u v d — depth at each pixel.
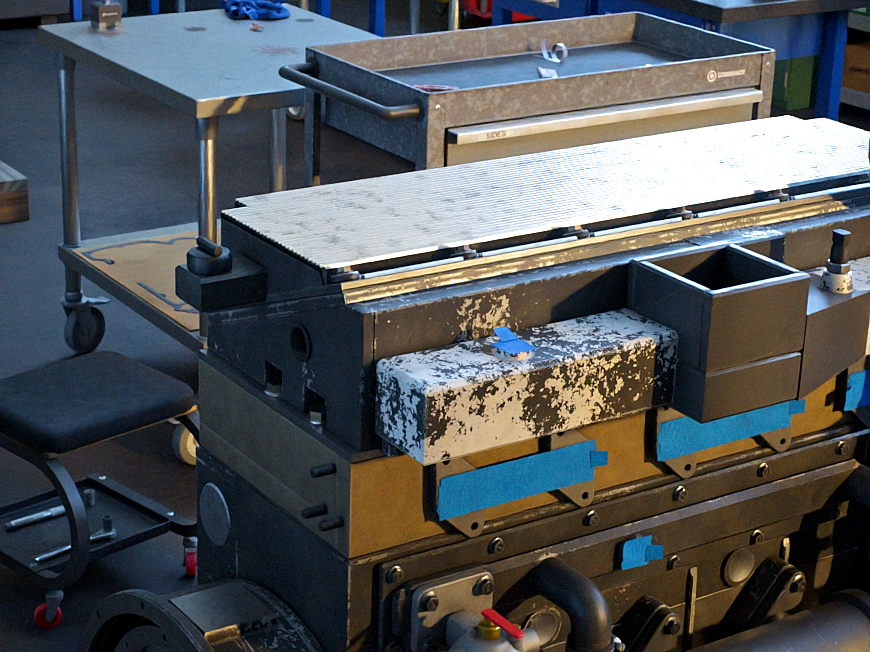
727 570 2.291
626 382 1.982
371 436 1.937
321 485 1.992
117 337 5.083
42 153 6.765
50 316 5.217
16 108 7.356
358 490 1.948
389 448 1.932
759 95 4.163
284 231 2.044
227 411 2.151
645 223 2.122
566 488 2.097
